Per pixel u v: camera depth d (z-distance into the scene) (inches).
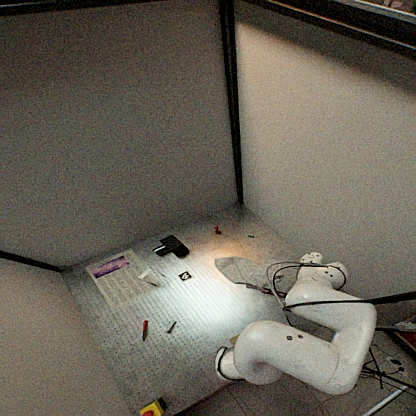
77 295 32.54
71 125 18.07
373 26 10.25
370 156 15.37
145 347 29.14
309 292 9.21
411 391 52.11
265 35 15.34
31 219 24.17
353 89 13.29
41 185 21.33
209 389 26.88
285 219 32.65
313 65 14.17
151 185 27.97
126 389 26.71
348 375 7.05
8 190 20.30
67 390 20.84
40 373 19.85
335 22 11.14
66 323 27.30
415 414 45.32
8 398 16.39
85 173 22.36
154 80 18.00
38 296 26.66
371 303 9.14
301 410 49.79
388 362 54.90
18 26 12.56
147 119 20.49
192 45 17.12
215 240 38.00
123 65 16.25
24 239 26.14
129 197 28.02
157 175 26.98
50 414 18.03
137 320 30.89
